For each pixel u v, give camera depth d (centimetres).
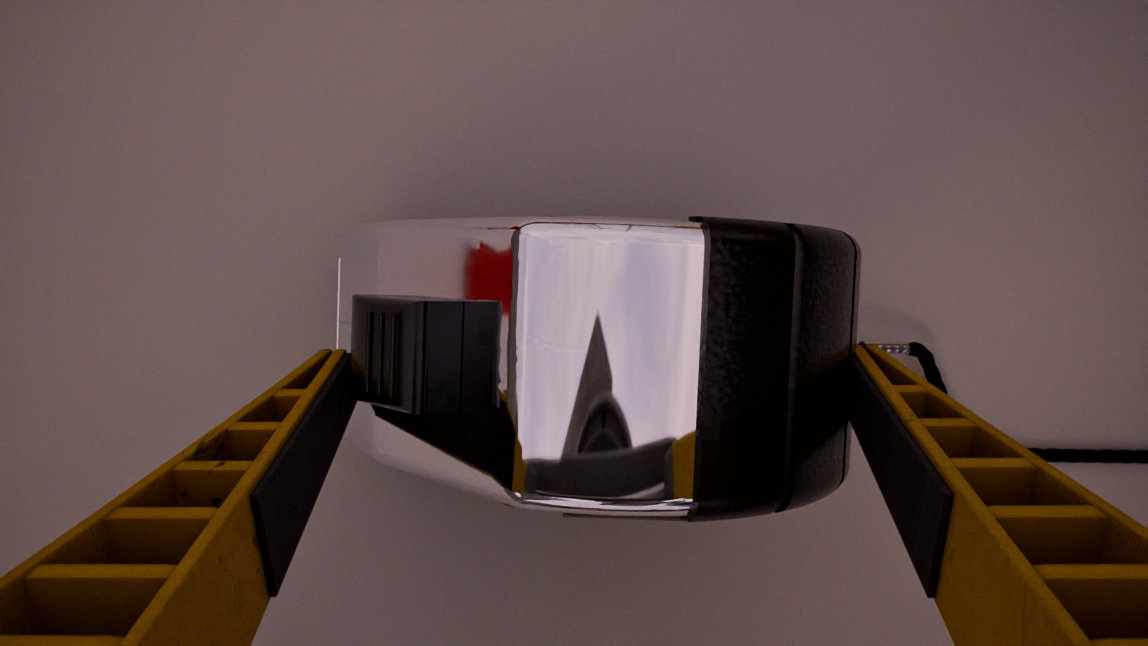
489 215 17.5
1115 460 17.7
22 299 17.5
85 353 17.6
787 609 18.0
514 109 17.4
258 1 17.3
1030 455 10.4
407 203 17.5
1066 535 9.3
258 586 10.3
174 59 17.3
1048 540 9.3
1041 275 17.7
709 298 11.3
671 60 17.4
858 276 13.5
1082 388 17.9
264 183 17.4
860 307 17.7
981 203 17.6
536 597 18.0
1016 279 17.7
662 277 11.3
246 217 17.5
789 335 11.9
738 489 11.6
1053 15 17.5
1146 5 17.5
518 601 18.0
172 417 17.7
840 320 12.7
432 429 12.8
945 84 17.5
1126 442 17.9
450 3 17.3
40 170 17.4
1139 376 17.9
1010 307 17.8
